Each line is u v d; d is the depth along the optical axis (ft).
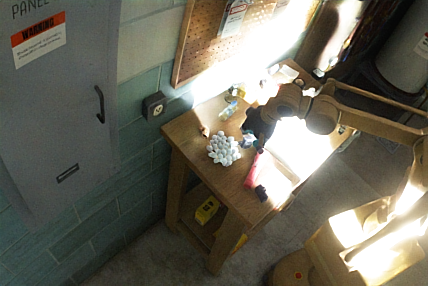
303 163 4.505
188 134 4.012
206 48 3.442
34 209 1.989
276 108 2.970
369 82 11.719
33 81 1.390
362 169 9.154
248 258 6.422
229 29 3.239
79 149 2.182
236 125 4.418
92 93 1.957
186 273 5.682
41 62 1.371
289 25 4.648
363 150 9.598
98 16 1.565
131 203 4.546
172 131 3.930
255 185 4.021
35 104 1.503
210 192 6.194
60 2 1.241
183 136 3.963
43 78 1.455
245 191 3.915
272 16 3.737
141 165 4.114
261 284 6.208
